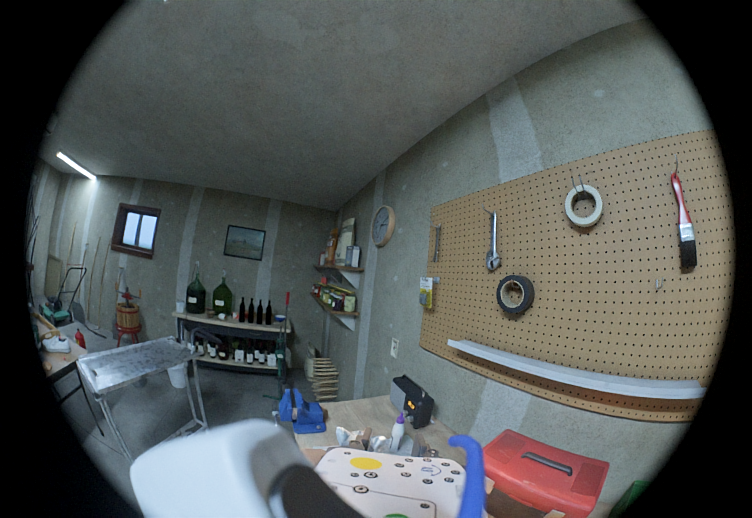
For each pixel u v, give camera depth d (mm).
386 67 722
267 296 2579
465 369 705
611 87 237
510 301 578
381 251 1530
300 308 2778
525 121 583
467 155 868
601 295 326
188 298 1750
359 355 1608
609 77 227
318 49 617
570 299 406
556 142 478
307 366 2412
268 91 845
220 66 586
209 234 2245
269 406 1611
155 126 838
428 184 1123
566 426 298
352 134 1271
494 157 726
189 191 2097
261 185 2220
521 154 610
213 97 788
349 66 724
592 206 368
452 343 656
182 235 2044
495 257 640
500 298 573
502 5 296
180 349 799
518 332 533
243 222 2483
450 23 447
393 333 1216
